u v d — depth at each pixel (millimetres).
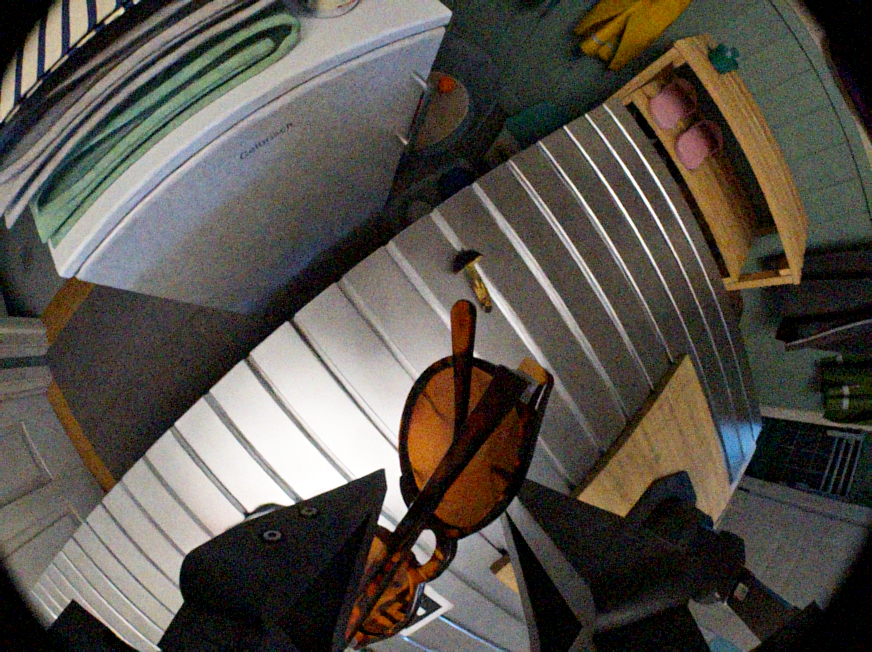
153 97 174
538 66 956
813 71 248
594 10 574
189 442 280
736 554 230
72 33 67
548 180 383
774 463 1371
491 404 76
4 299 683
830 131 298
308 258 841
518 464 78
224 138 254
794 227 430
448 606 335
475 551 346
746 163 587
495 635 349
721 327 466
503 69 1083
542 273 375
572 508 68
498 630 350
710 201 567
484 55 1026
